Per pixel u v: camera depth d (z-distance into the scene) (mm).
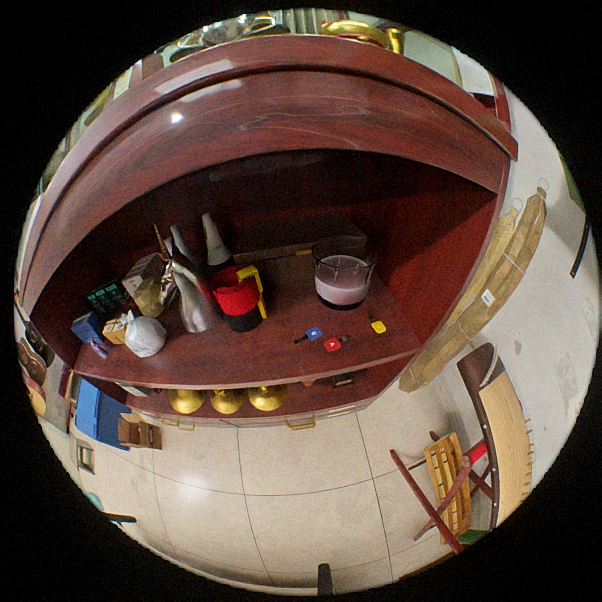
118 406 580
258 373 284
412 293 315
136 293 330
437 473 347
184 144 58
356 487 507
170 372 277
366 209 432
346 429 726
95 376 236
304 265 414
